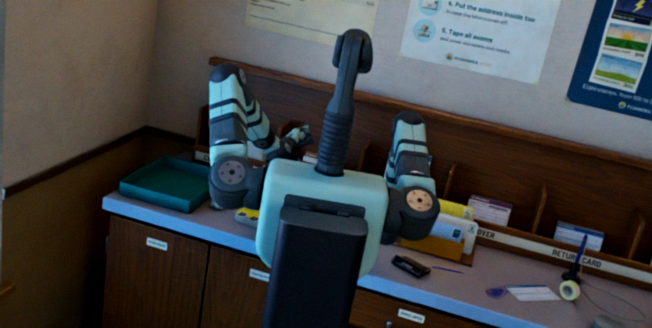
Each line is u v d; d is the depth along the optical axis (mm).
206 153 2478
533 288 2052
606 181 2235
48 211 2178
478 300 1926
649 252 2261
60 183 2203
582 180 2256
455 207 2227
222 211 2184
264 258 1519
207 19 2475
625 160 2164
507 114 2275
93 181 2395
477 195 2365
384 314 2002
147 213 2101
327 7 2340
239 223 2124
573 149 2199
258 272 2080
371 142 2412
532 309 1931
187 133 2628
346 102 1454
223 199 1539
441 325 1961
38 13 1891
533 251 2244
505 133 2245
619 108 2172
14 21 1807
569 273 2150
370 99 2339
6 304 2089
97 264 2574
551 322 1880
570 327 1873
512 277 2101
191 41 2516
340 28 2348
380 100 2330
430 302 1922
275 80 2419
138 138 2634
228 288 2127
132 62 2445
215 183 1518
